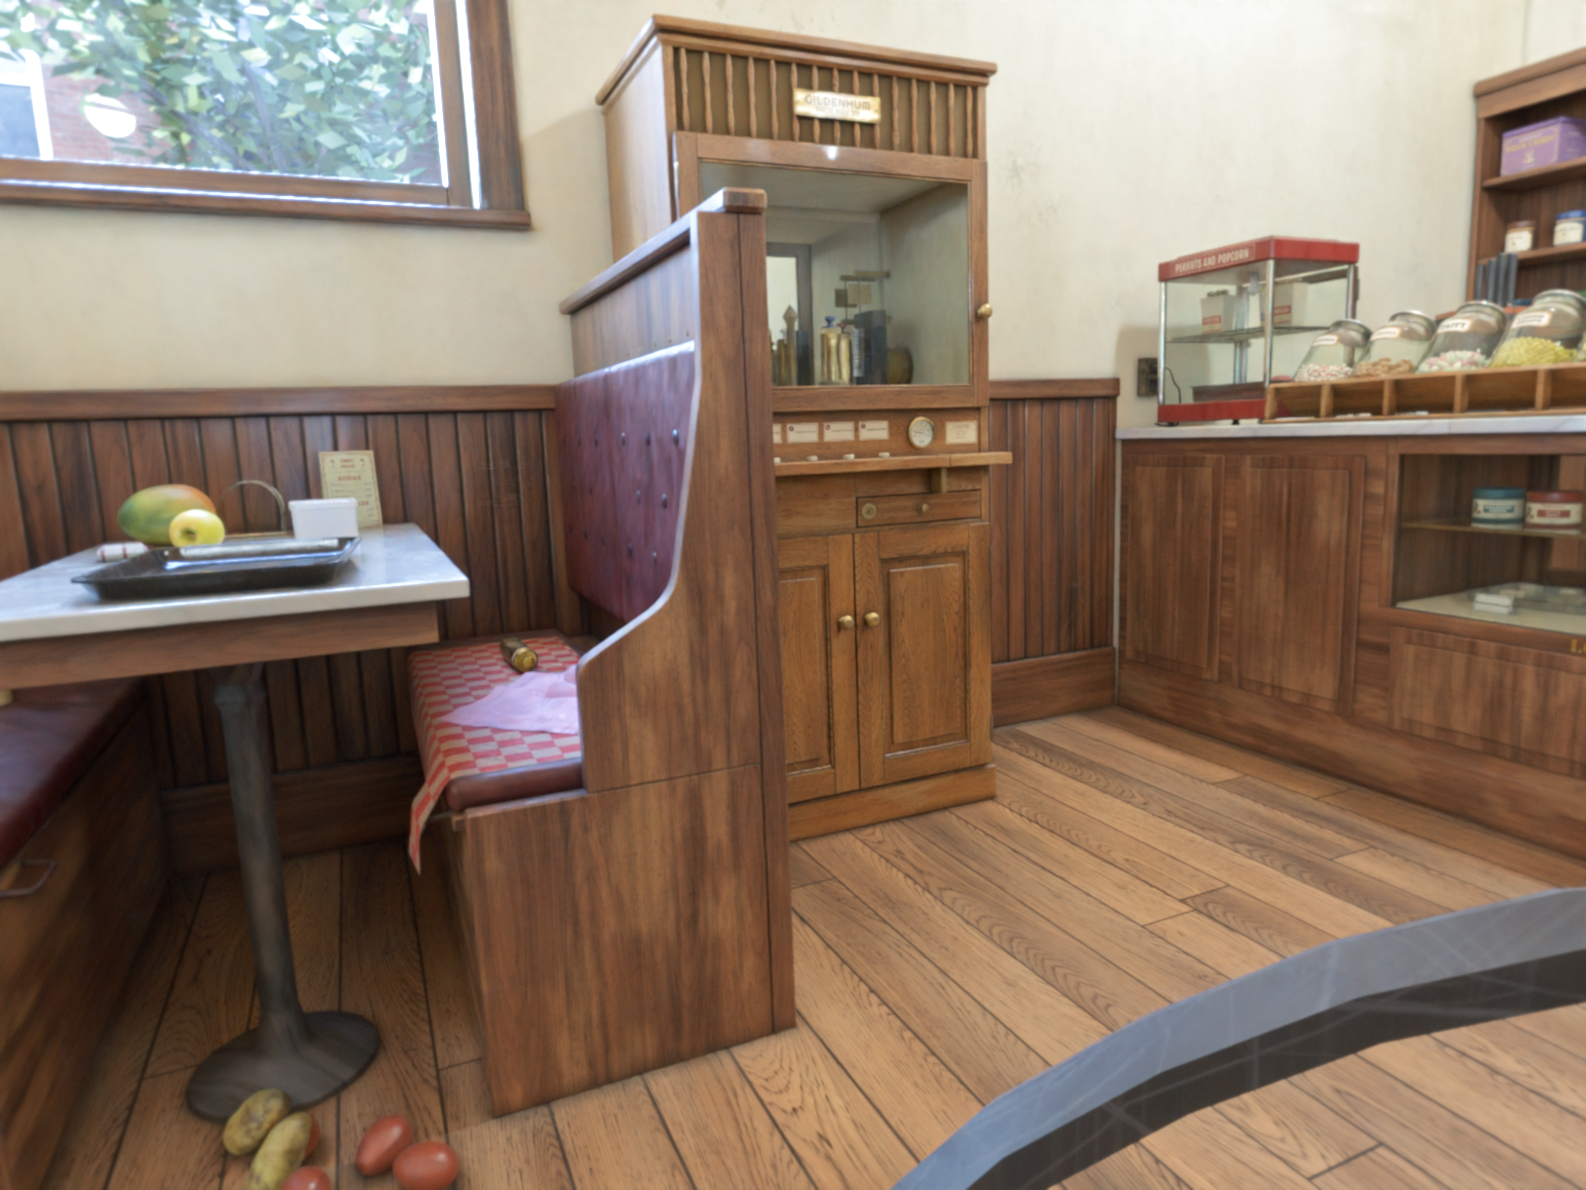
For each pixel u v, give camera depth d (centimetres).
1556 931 7.3
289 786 223.6
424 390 224.5
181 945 187.4
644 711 137.4
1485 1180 118.8
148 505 182.5
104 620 111.5
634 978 141.8
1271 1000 8.0
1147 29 297.2
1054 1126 8.3
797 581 215.6
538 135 229.7
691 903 144.1
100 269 198.7
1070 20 285.6
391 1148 125.1
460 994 167.2
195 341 206.9
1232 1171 121.7
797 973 169.9
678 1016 145.5
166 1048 154.9
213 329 208.0
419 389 224.0
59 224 195.1
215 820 218.2
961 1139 8.7
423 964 177.3
